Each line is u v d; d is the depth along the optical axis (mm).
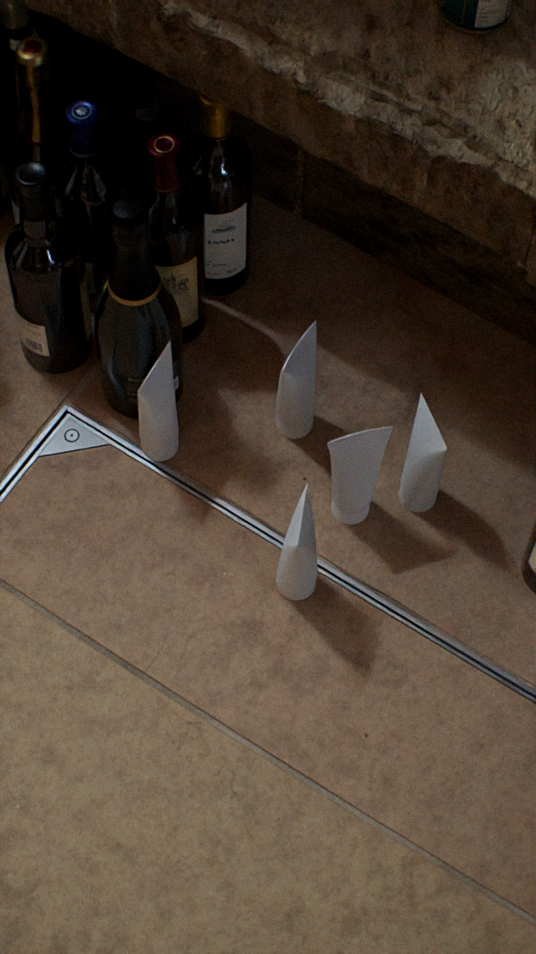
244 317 1847
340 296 1863
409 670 1664
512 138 1405
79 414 1785
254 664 1663
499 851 1580
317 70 1453
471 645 1679
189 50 1529
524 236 1450
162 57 1559
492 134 1407
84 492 1744
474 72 1437
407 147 1451
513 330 1828
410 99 1431
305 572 1631
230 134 1658
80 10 1567
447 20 1446
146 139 1714
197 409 1793
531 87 1434
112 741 1622
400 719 1640
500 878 1568
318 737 1630
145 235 1546
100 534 1723
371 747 1626
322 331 1841
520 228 1443
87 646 1666
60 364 1789
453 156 1428
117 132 1714
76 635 1674
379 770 1616
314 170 1812
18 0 1625
